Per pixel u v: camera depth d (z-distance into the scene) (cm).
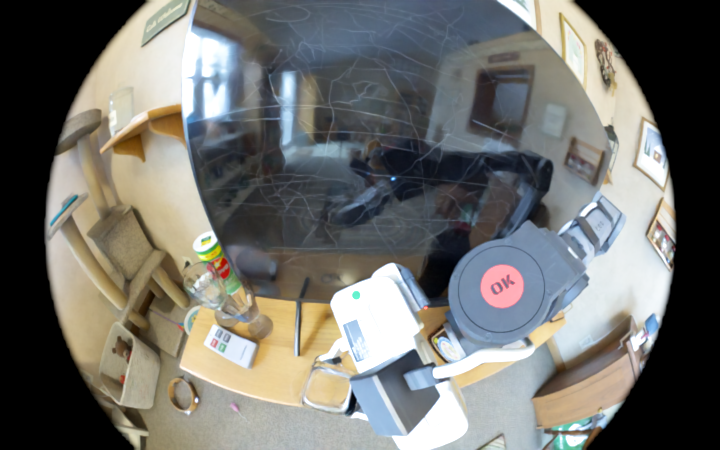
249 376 23.6
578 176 16.9
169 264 66.2
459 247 26.5
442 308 43.2
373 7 6.9
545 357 58.8
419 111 14.2
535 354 63.9
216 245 30.0
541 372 50.8
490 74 10.5
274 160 16.5
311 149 16.2
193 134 12.6
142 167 30.7
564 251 8.0
